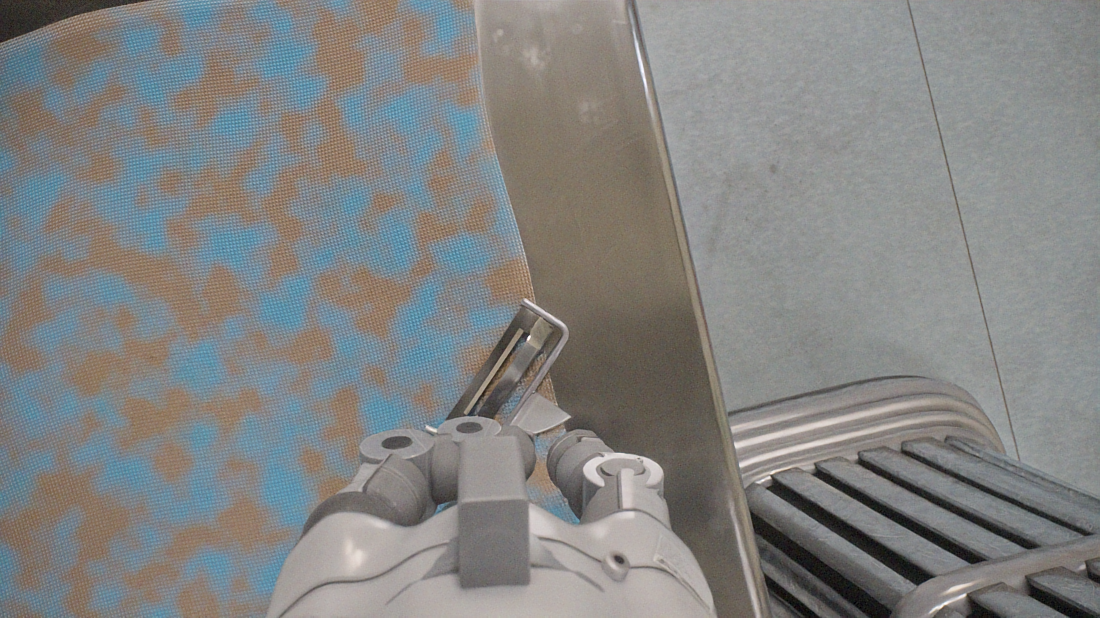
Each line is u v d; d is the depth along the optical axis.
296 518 0.306
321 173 0.313
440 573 0.150
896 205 1.234
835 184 1.238
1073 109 1.240
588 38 0.316
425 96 0.314
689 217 1.237
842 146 1.241
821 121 1.244
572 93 0.315
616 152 0.313
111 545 0.306
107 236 0.312
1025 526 0.646
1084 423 1.211
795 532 0.802
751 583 0.303
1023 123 1.239
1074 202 1.231
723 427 0.308
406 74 0.315
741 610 0.302
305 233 0.312
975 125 1.240
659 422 0.307
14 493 0.307
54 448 0.308
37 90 0.316
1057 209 1.231
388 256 0.311
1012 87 1.243
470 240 0.310
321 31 0.316
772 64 1.250
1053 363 1.217
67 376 0.310
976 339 1.221
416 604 0.145
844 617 0.664
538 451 0.305
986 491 0.772
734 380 1.222
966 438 0.967
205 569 0.305
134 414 0.309
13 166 0.315
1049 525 0.638
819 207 1.236
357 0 0.317
